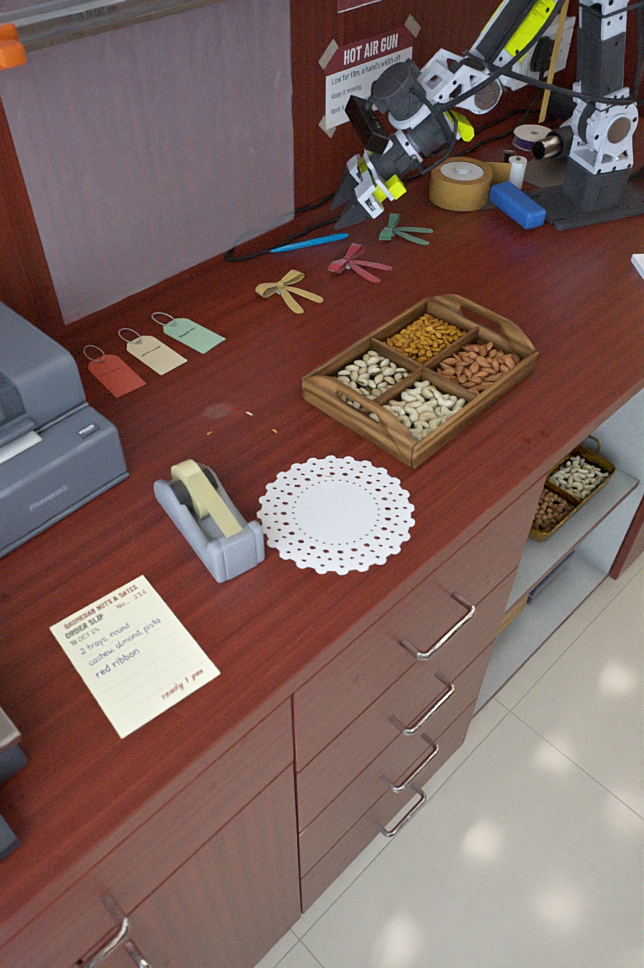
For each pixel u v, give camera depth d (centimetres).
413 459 92.5
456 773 158.2
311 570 83.1
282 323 113.7
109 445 86.4
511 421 99.8
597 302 118.5
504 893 143.0
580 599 176.0
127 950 79.7
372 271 123.6
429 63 114.3
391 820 151.7
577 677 173.5
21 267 104.9
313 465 93.9
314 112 127.5
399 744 117.6
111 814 65.4
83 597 80.4
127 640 76.9
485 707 168.3
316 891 130.3
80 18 76.9
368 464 94.1
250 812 86.2
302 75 121.6
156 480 91.8
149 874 75.0
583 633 181.4
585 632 181.6
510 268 124.8
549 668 175.1
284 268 123.8
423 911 140.8
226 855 88.1
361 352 106.2
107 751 69.2
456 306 109.2
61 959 70.8
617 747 162.5
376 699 97.5
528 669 174.7
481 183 133.9
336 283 121.1
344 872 145.1
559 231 133.0
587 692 171.1
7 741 63.1
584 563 183.1
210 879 88.5
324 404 99.4
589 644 179.4
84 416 86.8
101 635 77.2
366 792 118.8
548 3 107.4
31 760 68.5
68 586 81.3
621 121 124.7
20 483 79.9
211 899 92.6
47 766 68.2
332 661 79.6
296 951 136.2
